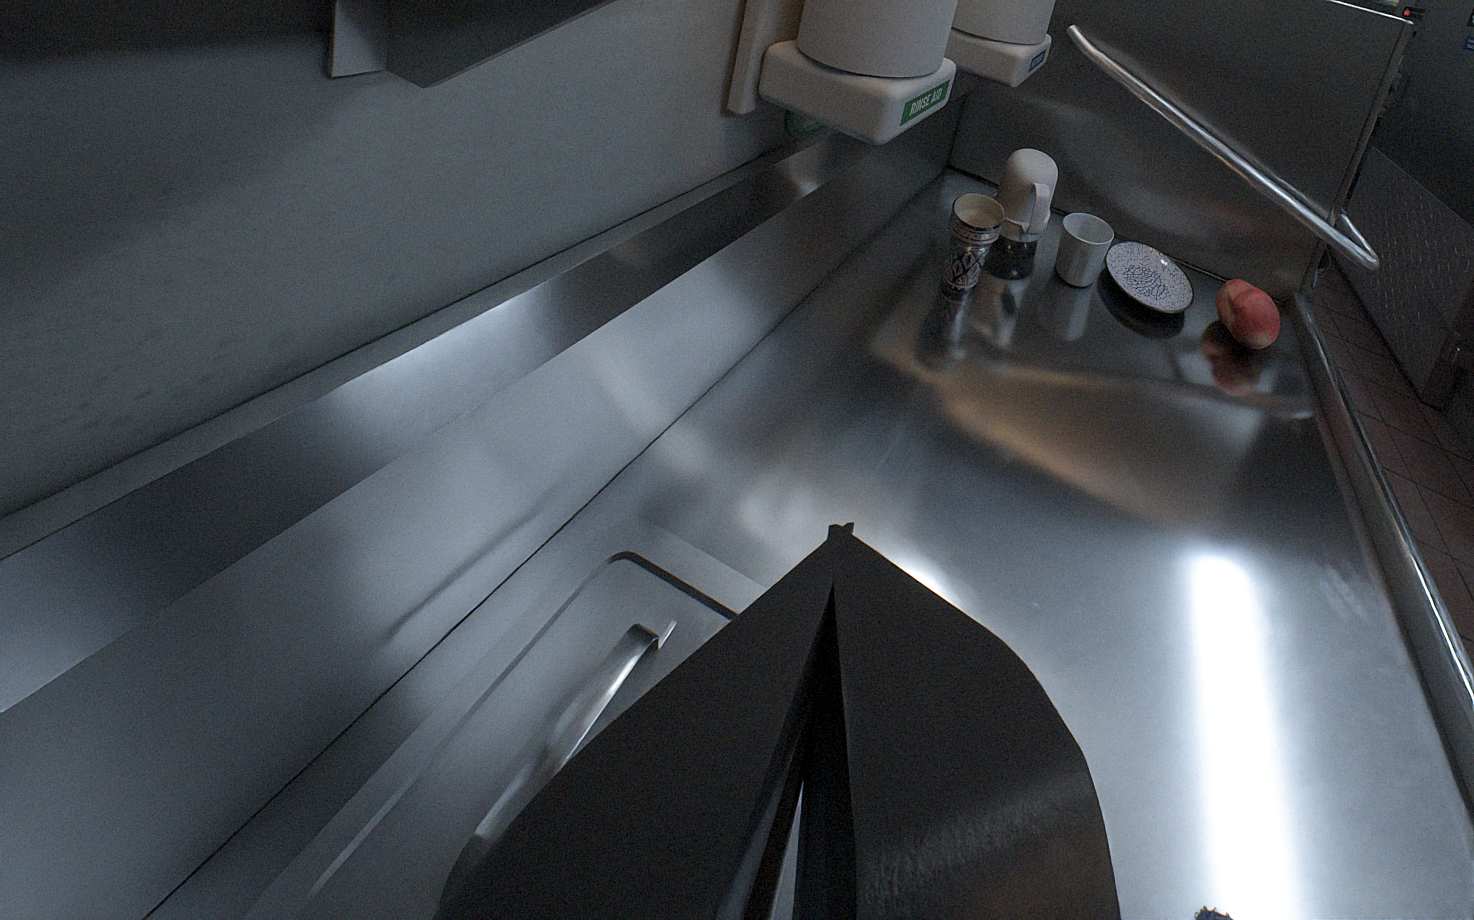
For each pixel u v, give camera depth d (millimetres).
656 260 333
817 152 499
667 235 346
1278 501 498
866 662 53
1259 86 812
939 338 577
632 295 312
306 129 196
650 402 388
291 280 204
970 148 957
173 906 205
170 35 163
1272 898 276
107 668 174
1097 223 784
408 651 269
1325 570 447
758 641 57
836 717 50
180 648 189
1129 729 323
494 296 265
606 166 321
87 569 157
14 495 160
